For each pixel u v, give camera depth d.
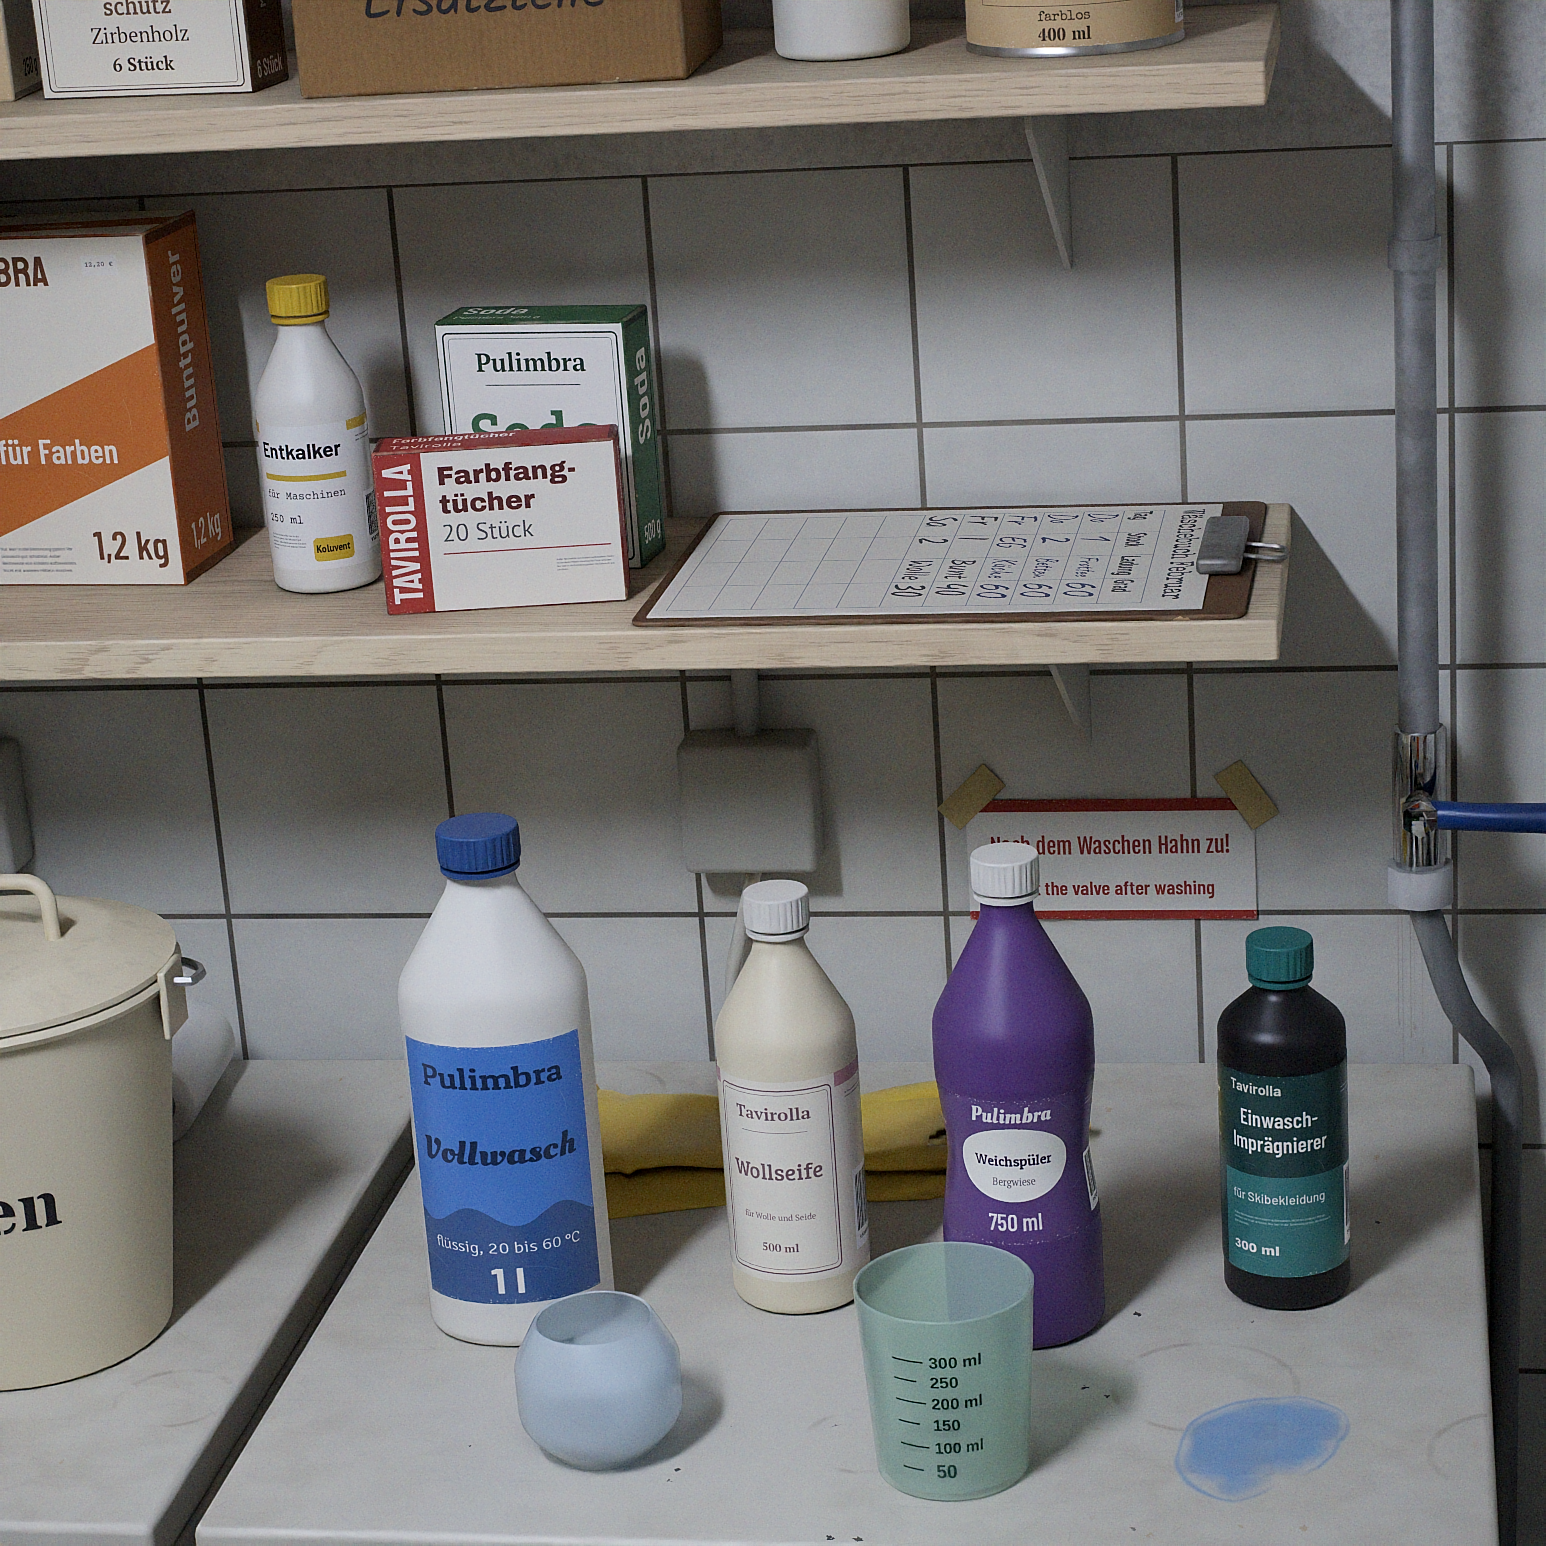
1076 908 2.123
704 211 2.027
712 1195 1.969
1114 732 2.087
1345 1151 1.786
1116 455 2.033
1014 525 1.999
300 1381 1.798
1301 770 2.076
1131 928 2.125
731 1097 1.803
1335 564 2.033
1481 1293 1.805
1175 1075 2.088
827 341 2.040
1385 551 2.026
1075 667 1.987
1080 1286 1.773
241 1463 1.722
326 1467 1.712
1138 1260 1.864
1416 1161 1.956
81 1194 1.777
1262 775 2.081
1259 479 2.024
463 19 1.791
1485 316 1.974
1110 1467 1.663
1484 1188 2.141
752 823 2.099
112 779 2.203
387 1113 2.112
